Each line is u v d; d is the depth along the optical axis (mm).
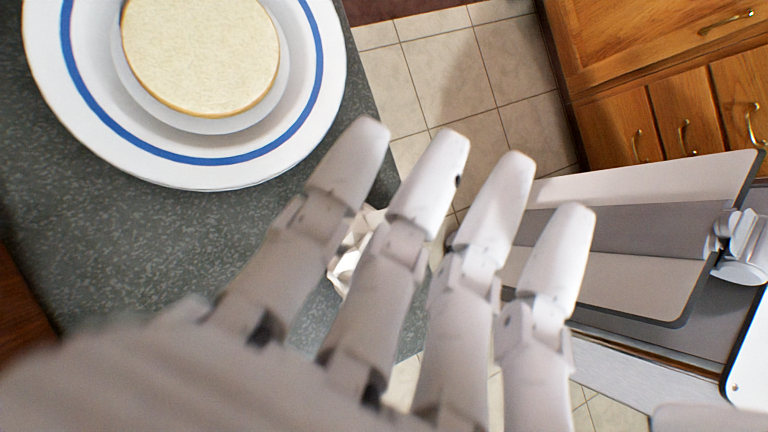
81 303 269
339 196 90
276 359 51
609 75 1292
